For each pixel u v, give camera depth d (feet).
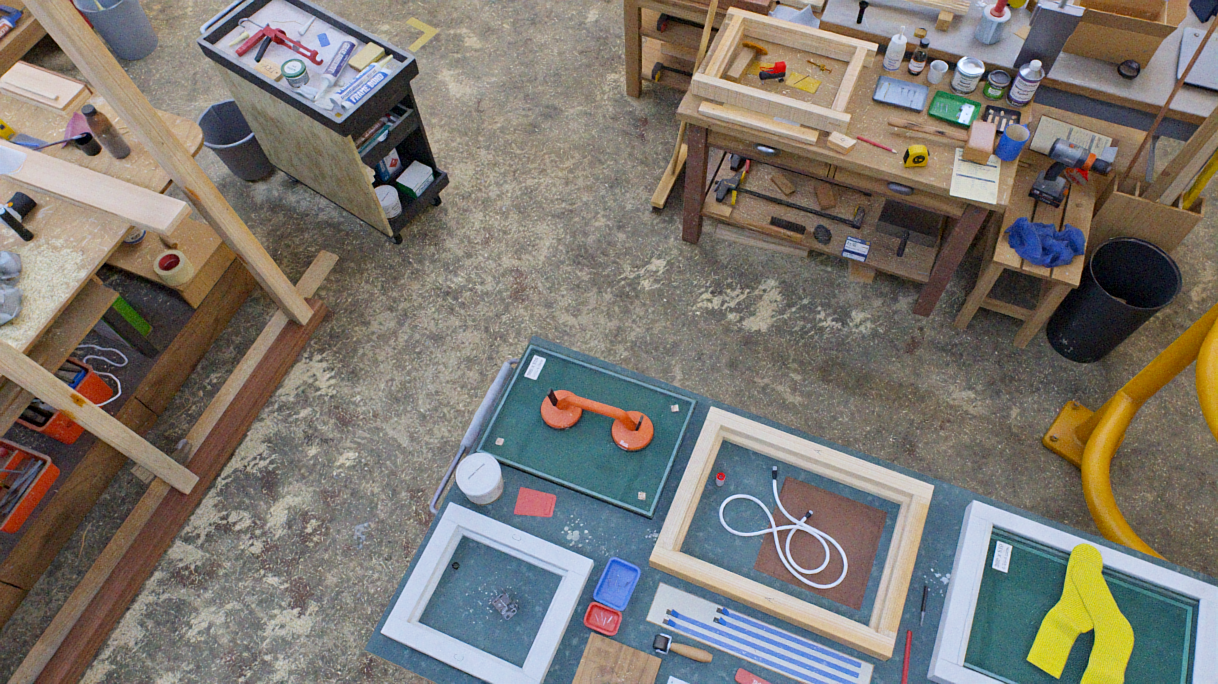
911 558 6.731
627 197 12.400
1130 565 6.666
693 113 9.716
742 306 11.445
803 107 9.412
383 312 11.527
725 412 7.386
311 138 10.506
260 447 10.595
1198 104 9.301
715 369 10.988
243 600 9.678
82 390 9.633
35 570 9.661
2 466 9.506
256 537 10.035
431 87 13.580
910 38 9.904
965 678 6.290
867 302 11.431
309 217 12.352
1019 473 10.208
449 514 7.038
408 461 10.461
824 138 9.487
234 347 11.311
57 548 9.862
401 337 11.329
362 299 11.637
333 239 12.148
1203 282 11.465
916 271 10.792
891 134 9.493
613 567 6.926
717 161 11.831
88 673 9.320
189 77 13.814
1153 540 9.778
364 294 11.677
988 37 9.744
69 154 9.185
